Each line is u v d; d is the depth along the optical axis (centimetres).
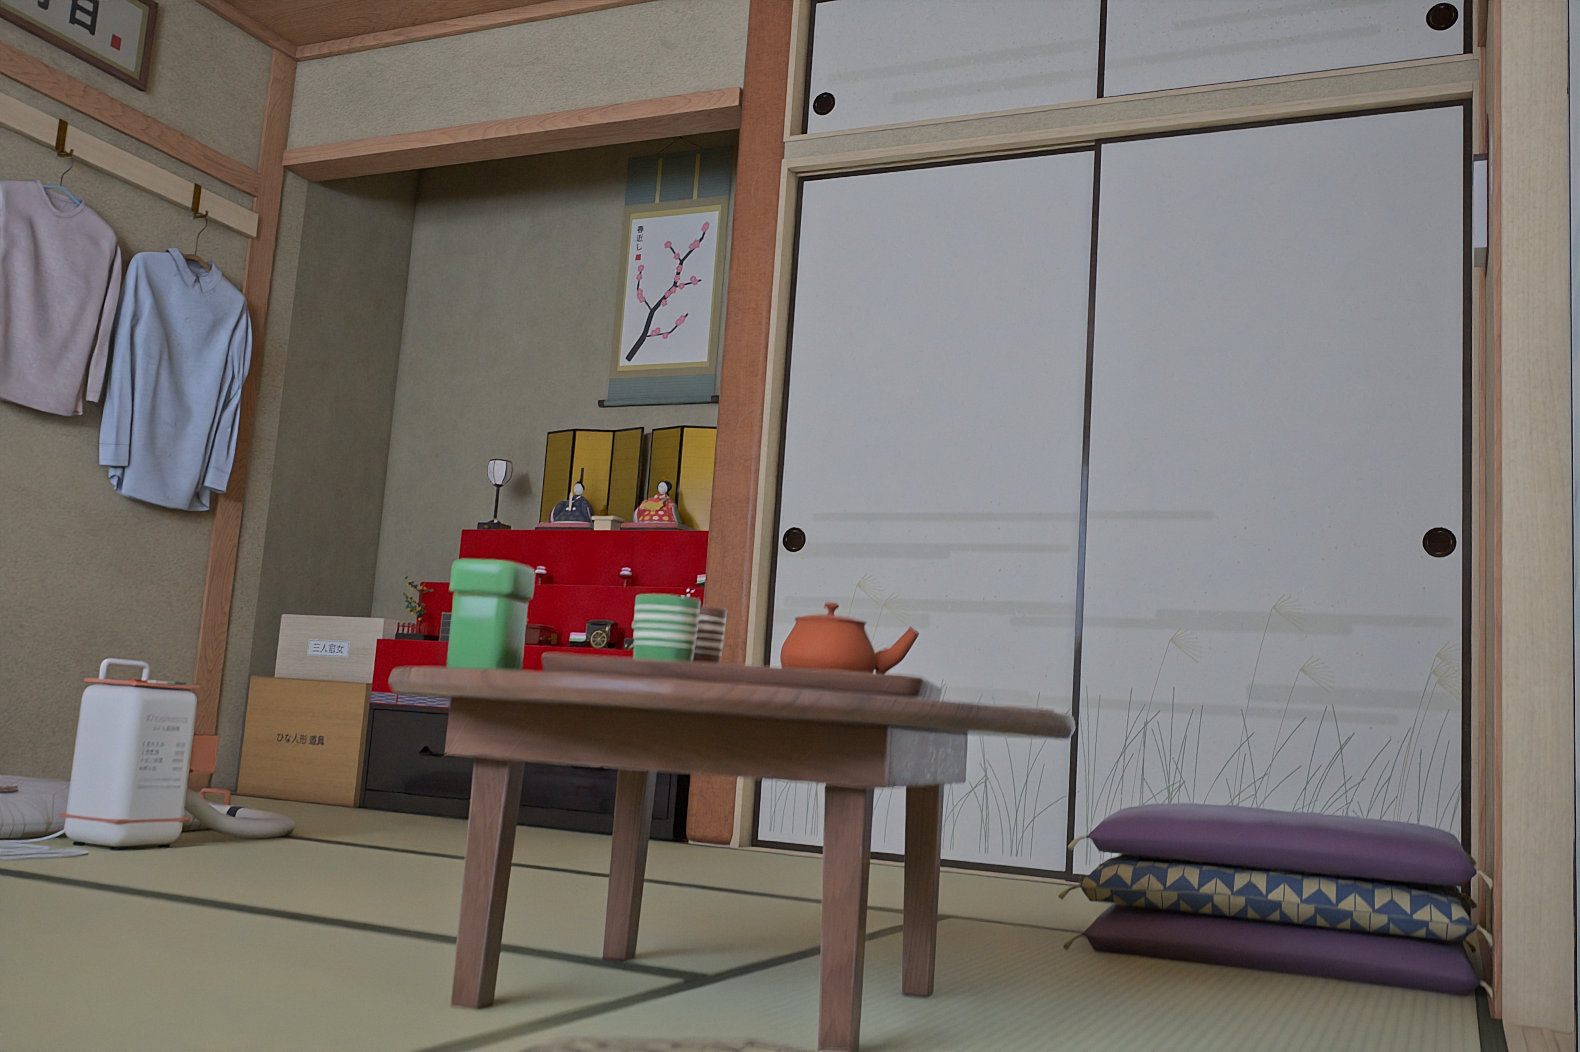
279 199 467.5
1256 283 337.1
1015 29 376.5
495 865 146.5
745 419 382.2
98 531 406.8
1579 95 101.7
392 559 509.5
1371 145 331.2
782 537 381.4
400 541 509.3
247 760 447.1
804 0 400.2
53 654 393.9
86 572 403.3
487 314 509.1
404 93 452.8
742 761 138.4
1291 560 324.2
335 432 493.0
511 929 201.0
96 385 396.8
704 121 411.5
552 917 216.0
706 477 455.5
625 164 494.5
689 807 371.6
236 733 453.3
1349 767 312.5
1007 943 222.3
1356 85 331.3
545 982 162.6
